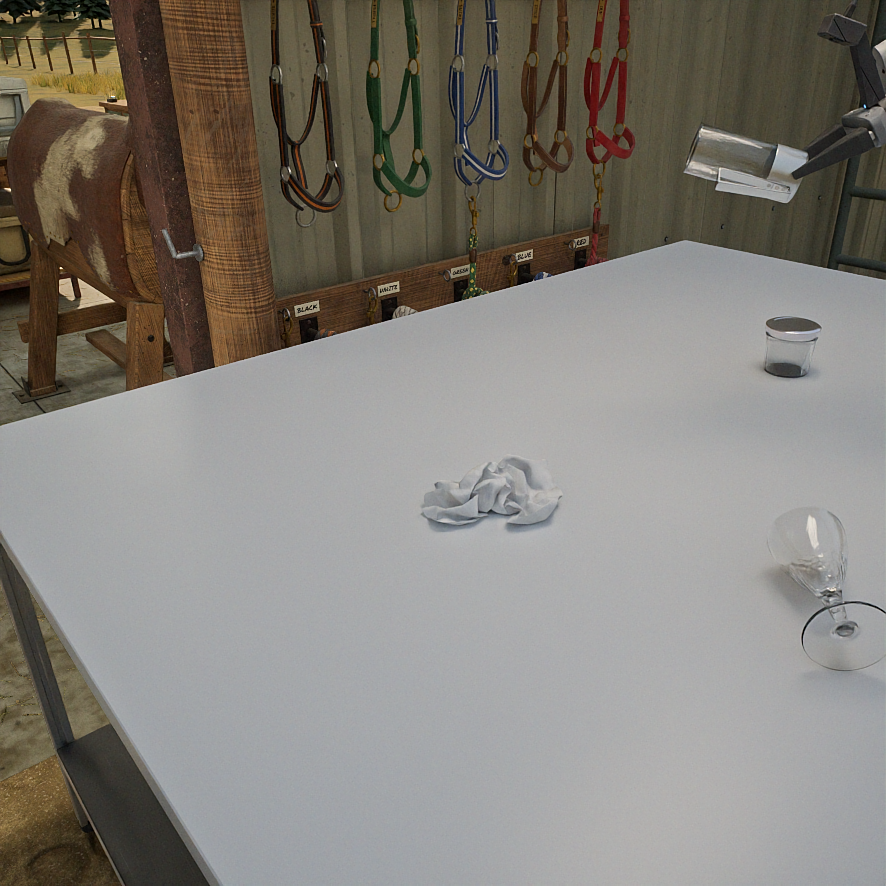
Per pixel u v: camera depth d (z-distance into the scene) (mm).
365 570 896
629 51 2142
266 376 1401
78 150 2556
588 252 2263
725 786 634
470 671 753
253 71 1561
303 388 1351
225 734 692
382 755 668
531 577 878
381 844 596
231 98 1365
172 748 679
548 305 1718
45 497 1051
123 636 807
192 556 927
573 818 612
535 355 1462
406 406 1278
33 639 1364
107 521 997
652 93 2278
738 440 1152
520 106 1997
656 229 2498
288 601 850
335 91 1657
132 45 1398
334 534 961
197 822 616
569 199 2215
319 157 1712
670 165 2443
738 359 1424
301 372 1414
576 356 1453
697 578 870
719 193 2640
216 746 680
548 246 2155
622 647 777
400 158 1838
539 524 970
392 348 1509
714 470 1077
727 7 2353
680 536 942
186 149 1406
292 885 569
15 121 4191
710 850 586
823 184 3042
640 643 782
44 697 1406
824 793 627
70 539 963
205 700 727
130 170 2312
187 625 819
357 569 898
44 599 862
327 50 1625
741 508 992
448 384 1353
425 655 773
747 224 2806
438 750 672
